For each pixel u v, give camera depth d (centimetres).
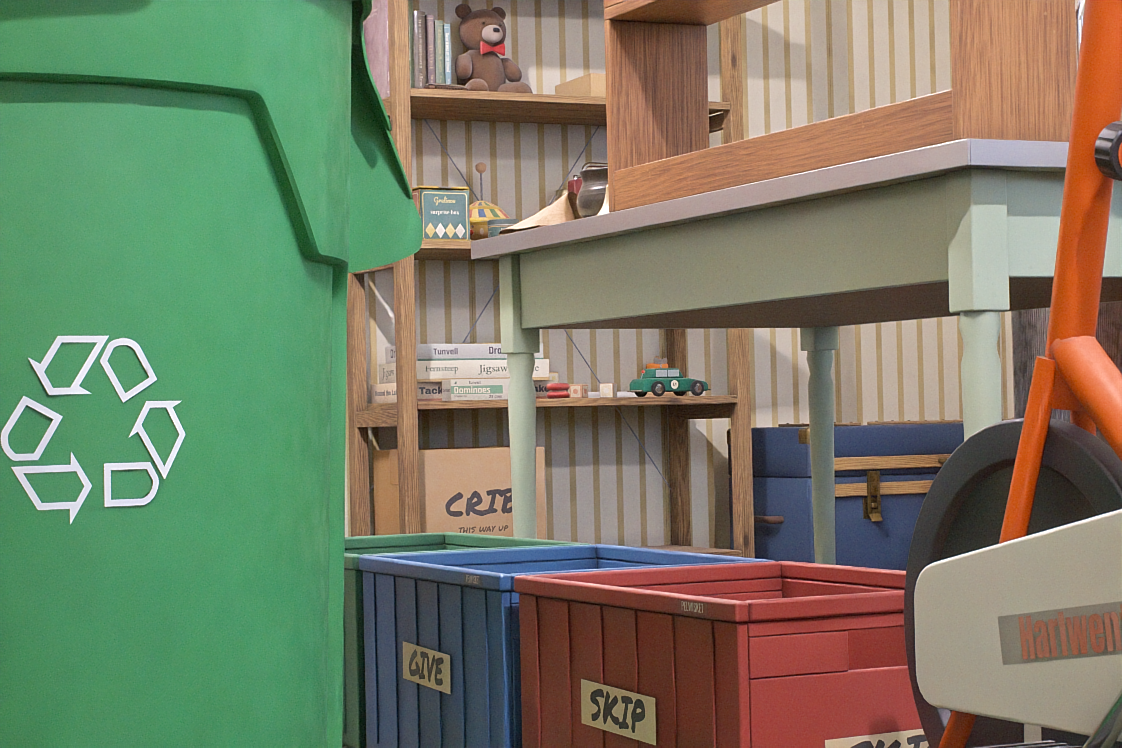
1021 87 259.7
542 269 366.2
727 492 587.0
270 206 188.1
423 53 530.9
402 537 370.6
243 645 185.3
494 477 523.6
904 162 265.1
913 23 615.3
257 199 186.6
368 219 213.9
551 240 351.9
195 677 181.2
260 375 187.0
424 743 291.5
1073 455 191.7
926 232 269.5
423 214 520.4
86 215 175.4
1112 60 187.8
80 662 175.4
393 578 300.5
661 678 233.0
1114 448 186.1
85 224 175.4
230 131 183.9
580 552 324.8
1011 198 262.6
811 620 222.6
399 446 511.5
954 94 257.0
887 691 226.2
